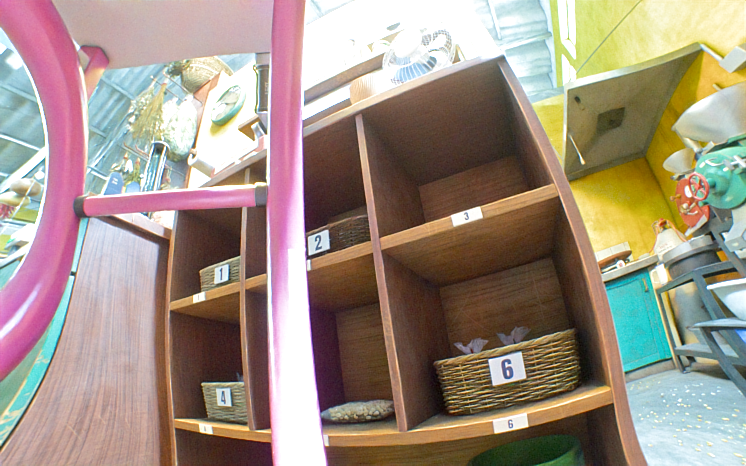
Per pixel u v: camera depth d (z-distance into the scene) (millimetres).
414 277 642
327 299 758
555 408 345
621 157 2858
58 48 320
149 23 378
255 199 405
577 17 2949
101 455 502
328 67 1277
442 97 624
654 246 2054
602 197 2852
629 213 2682
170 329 696
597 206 2851
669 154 2230
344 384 818
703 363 1690
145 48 412
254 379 559
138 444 558
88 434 494
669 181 2363
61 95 327
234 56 4854
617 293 2103
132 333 651
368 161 591
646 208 2609
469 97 630
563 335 436
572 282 507
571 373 416
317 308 827
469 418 425
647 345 1866
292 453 230
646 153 2682
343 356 846
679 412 1048
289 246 380
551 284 694
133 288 696
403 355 479
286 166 406
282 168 404
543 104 3426
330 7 4101
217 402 636
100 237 635
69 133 337
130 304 673
